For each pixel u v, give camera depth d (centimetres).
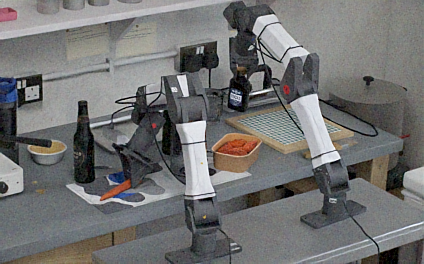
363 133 373.9
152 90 319.4
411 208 338.3
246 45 347.7
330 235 320.9
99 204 321.1
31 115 366.1
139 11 352.4
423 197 358.9
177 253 306.1
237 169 342.8
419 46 436.2
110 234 318.5
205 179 303.3
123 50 378.0
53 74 363.5
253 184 339.7
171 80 303.9
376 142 369.0
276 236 319.2
